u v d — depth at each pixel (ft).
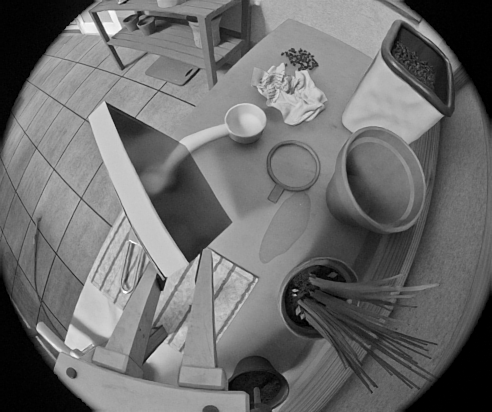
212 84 3.697
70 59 4.937
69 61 4.914
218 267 1.248
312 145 1.428
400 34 1.018
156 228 0.470
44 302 3.447
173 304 1.195
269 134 1.431
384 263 1.202
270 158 1.372
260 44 1.615
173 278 1.225
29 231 3.764
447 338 0.547
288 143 1.402
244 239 1.299
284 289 0.921
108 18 5.440
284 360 1.158
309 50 1.625
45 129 4.333
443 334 0.587
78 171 4.111
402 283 0.980
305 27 1.708
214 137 1.277
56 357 3.140
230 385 0.930
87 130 4.318
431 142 1.198
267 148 1.411
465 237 0.753
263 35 3.458
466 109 0.981
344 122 1.419
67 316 3.452
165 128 4.341
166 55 3.383
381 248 1.310
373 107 1.097
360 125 1.315
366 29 2.242
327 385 0.903
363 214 0.872
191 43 3.455
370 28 2.181
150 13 3.740
